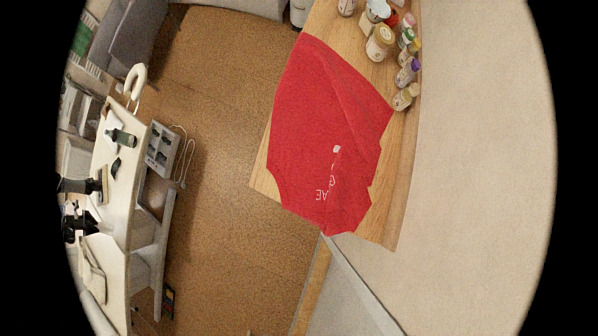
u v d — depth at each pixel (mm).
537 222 67
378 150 459
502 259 110
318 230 1288
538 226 64
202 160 1267
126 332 471
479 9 198
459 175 246
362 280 486
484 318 104
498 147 159
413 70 412
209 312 1118
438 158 322
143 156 676
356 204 447
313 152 451
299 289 1221
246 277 1196
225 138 1305
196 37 1387
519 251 86
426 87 424
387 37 419
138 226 866
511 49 124
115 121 592
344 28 511
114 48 617
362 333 539
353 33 512
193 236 1188
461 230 208
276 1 1175
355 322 622
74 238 220
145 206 1156
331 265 1207
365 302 415
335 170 433
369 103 482
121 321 475
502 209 133
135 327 932
